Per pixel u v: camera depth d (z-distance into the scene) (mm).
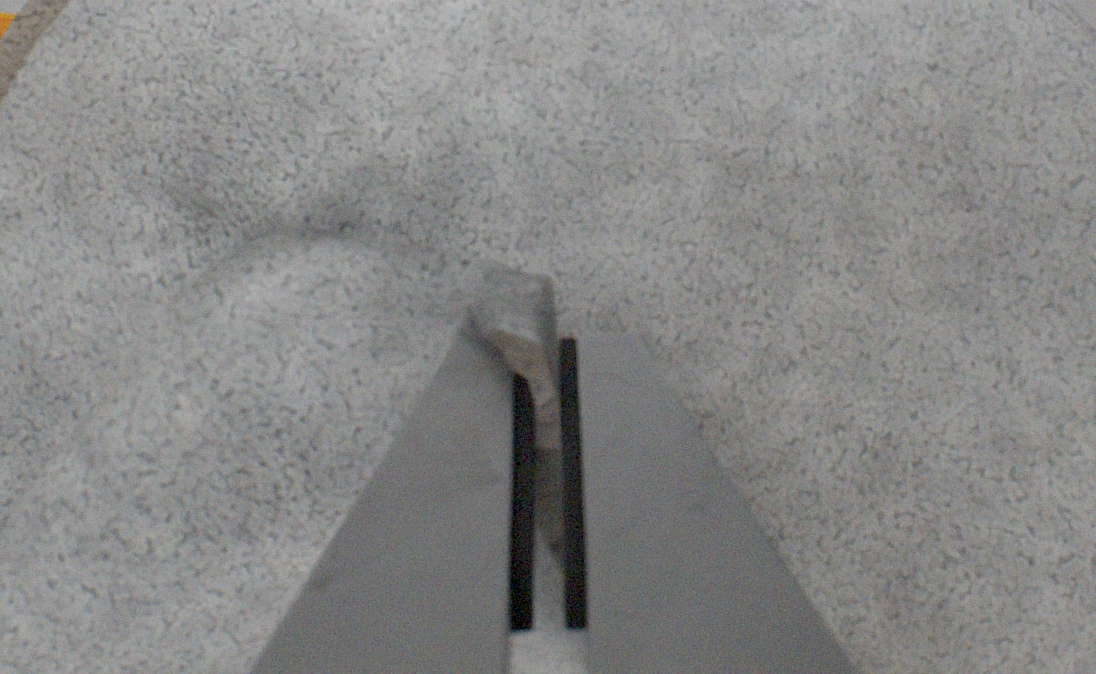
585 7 178
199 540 146
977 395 177
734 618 98
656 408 123
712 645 96
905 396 178
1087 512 173
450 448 118
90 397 169
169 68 174
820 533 174
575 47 178
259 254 145
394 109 177
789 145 179
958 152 175
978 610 172
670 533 107
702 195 179
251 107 175
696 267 179
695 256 179
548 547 126
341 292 142
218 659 154
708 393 178
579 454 119
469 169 177
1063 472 173
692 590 101
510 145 178
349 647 95
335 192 175
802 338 180
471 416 122
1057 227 173
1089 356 173
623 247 178
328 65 176
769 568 103
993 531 173
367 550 105
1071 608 174
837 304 180
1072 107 171
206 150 172
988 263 176
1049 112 171
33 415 169
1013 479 174
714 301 179
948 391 177
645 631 97
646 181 179
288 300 142
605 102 178
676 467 115
